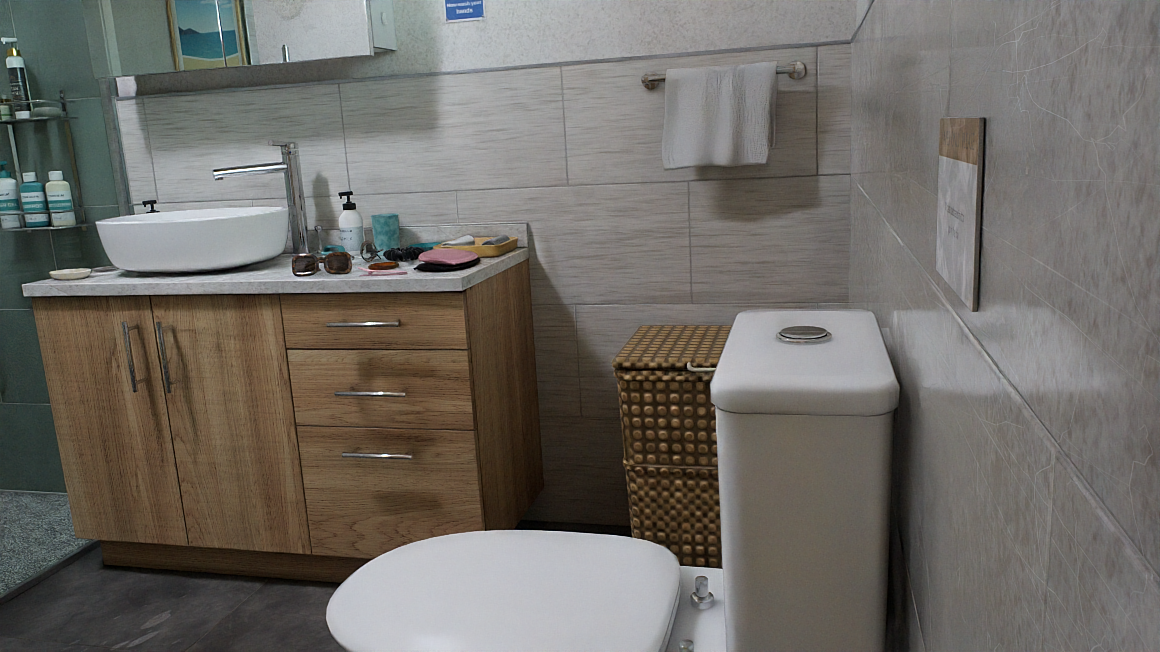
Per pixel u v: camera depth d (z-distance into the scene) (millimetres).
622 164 2210
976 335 502
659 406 1910
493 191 2308
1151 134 244
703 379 1866
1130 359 261
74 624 2069
